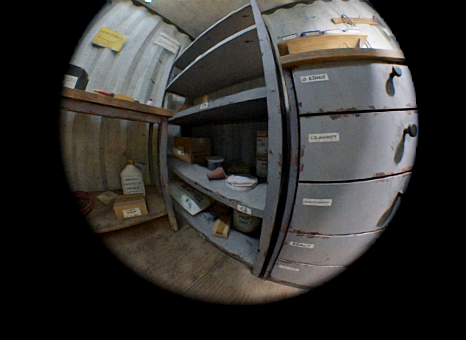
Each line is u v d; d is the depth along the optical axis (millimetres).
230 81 837
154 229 318
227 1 640
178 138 762
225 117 698
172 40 874
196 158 708
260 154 500
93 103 146
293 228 146
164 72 896
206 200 593
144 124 730
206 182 393
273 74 245
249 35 372
